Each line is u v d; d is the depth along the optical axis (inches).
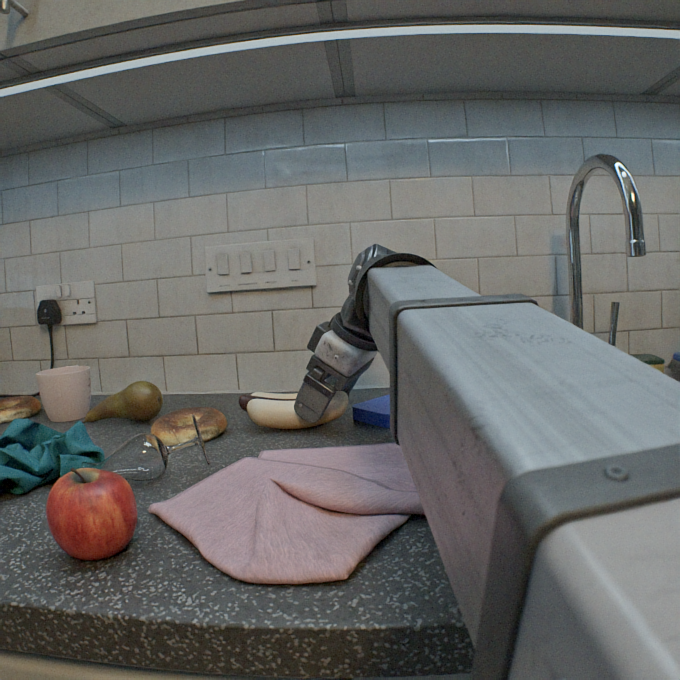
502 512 3.21
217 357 33.07
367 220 31.81
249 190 32.10
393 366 10.05
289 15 20.33
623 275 31.02
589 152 30.53
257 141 31.82
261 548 10.85
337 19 20.99
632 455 3.29
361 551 10.97
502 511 3.21
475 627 5.06
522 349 7.02
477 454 4.99
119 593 9.77
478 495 4.97
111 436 22.79
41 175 32.91
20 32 19.46
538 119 30.59
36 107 26.56
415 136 31.20
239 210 32.24
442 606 9.11
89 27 19.26
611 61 25.15
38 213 33.14
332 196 31.82
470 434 5.23
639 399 5.06
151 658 8.99
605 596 2.18
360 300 17.58
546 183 30.90
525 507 2.96
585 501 2.83
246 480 16.38
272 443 21.38
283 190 31.98
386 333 13.50
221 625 8.82
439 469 6.73
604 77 27.49
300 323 32.56
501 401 5.34
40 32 19.41
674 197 30.35
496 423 4.85
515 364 6.44
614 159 21.33
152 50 21.88
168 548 11.95
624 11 19.69
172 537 12.58
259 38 21.67
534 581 2.81
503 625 3.15
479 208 31.32
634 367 6.01
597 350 6.77
